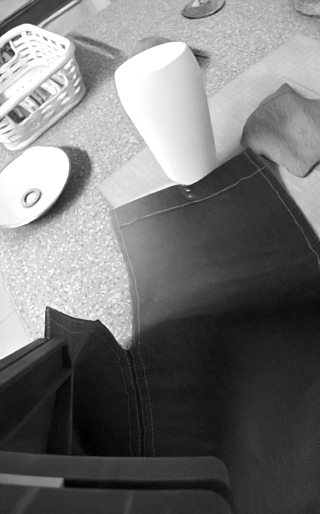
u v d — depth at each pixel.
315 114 0.325
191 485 0.051
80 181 0.405
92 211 0.378
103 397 0.266
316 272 0.261
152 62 0.230
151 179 0.366
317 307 0.247
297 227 0.287
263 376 0.245
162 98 0.240
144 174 0.372
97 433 0.260
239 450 0.229
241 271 0.283
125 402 0.263
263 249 0.289
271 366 0.245
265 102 0.362
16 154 0.473
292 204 0.298
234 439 0.234
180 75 0.231
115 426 0.258
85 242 0.361
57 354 0.125
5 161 0.474
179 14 0.517
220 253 0.299
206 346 0.262
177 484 0.051
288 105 0.334
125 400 0.263
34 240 0.385
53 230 0.383
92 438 0.261
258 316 0.258
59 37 0.452
